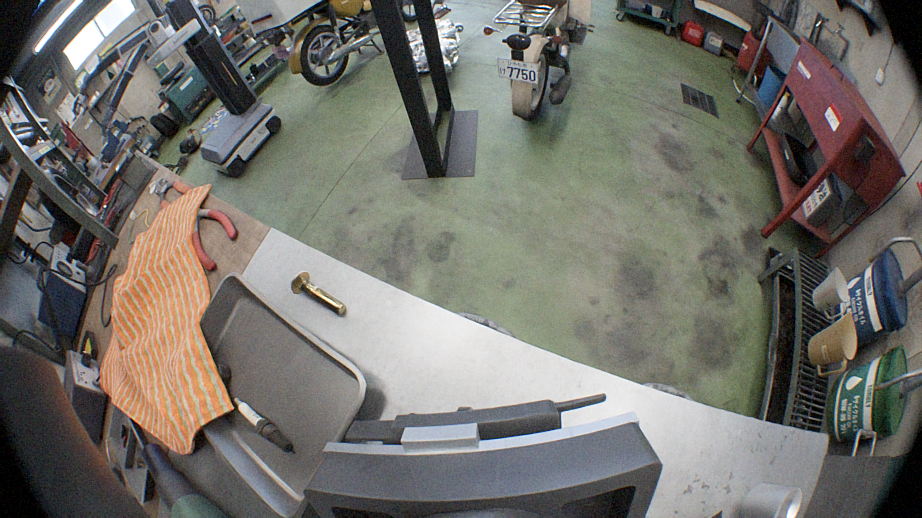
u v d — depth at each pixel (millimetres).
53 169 349
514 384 203
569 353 988
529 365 208
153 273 281
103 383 221
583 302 1059
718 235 1077
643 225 1157
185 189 376
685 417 168
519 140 1454
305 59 1645
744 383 786
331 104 1891
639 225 1160
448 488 63
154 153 2387
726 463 139
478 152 1450
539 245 1185
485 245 1218
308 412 209
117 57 608
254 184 1644
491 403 199
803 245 946
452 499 59
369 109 1768
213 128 2232
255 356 236
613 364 943
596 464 60
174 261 291
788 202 859
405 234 1294
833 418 343
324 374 222
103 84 1347
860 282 392
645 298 1025
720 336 895
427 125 1118
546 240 1191
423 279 1189
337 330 239
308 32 1526
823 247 841
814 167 828
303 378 222
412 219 1323
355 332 236
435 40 1218
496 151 1438
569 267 1127
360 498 61
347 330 238
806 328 563
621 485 55
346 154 1595
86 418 163
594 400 88
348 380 218
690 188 1204
